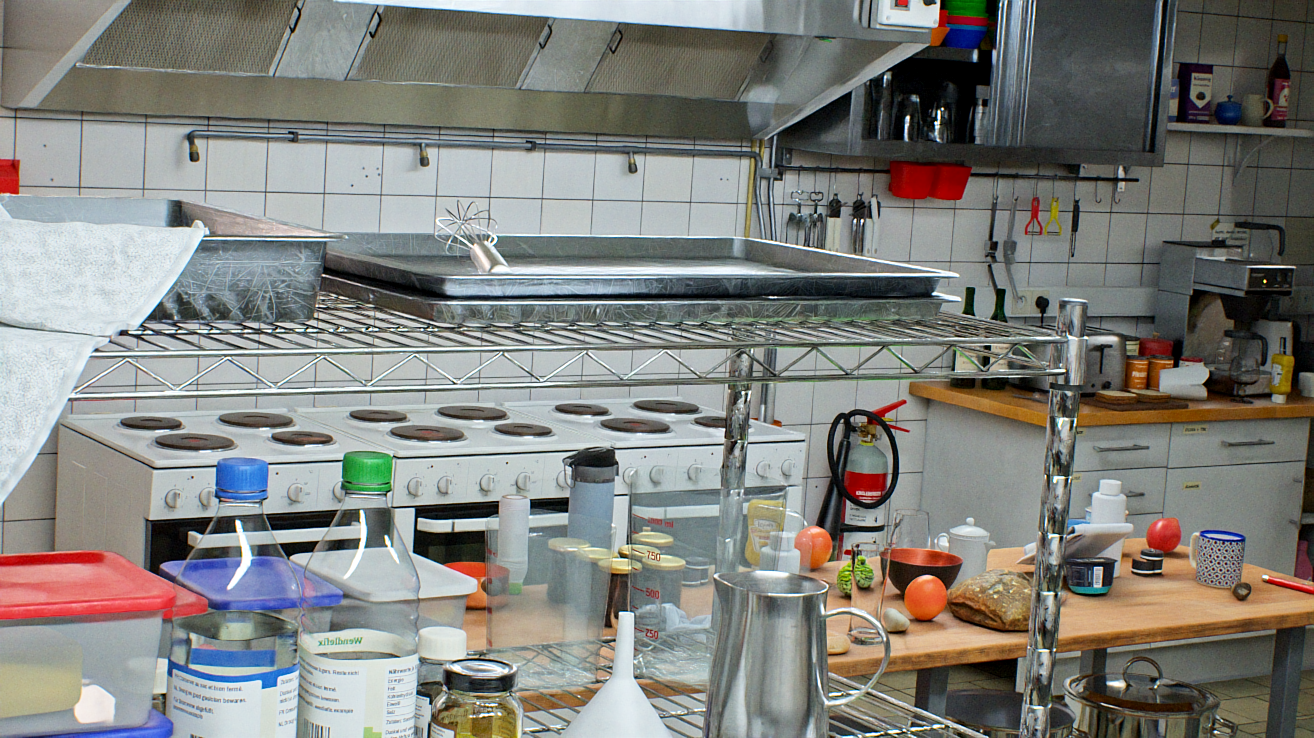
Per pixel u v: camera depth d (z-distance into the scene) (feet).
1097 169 25.178
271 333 5.642
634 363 22.350
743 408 8.028
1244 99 25.777
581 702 12.227
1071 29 23.140
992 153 22.798
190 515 17.926
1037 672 6.841
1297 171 26.833
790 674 6.691
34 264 5.359
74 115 19.084
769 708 6.686
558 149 21.447
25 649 5.479
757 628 6.691
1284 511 24.719
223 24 18.861
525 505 14.078
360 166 20.518
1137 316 25.817
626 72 21.141
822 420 23.668
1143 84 23.762
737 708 6.711
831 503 23.247
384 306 6.247
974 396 23.412
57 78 18.075
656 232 22.272
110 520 18.388
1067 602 14.945
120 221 6.554
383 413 20.275
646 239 7.479
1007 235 24.475
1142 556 15.937
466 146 20.945
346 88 19.874
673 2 18.957
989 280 24.593
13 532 19.317
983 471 23.697
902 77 23.561
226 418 19.459
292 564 6.982
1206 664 24.730
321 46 19.443
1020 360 6.908
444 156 20.945
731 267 7.325
